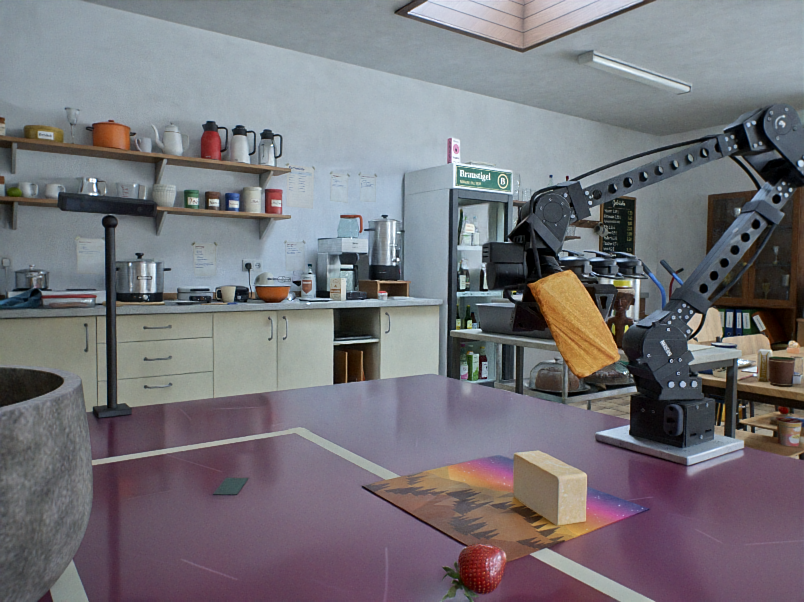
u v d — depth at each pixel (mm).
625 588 538
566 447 970
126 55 3679
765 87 5039
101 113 3616
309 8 3603
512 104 5541
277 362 3708
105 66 3617
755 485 804
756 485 804
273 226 4269
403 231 4557
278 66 4238
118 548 605
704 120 6141
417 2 3476
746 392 2064
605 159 6341
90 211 1118
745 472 856
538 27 4065
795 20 3706
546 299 804
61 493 461
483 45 4165
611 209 6413
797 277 5473
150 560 581
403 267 4925
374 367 4202
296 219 4367
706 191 6463
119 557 586
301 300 3946
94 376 3130
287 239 4334
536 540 628
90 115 3583
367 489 774
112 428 1059
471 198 4448
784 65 4505
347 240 4103
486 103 5359
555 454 932
